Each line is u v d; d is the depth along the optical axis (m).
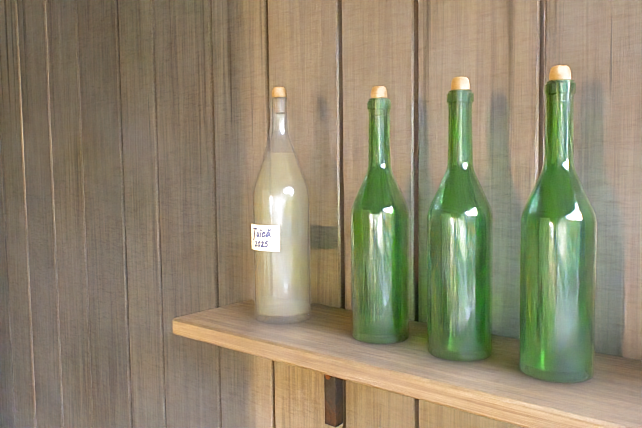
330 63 0.924
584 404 0.549
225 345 0.814
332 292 0.950
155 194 1.232
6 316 1.720
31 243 1.593
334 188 0.933
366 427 0.924
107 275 1.364
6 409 1.758
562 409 0.538
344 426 0.960
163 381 1.258
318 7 0.932
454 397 0.599
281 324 0.844
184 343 1.201
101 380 1.408
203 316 0.896
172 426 1.244
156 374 1.268
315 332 0.801
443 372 0.639
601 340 0.700
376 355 0.700
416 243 0.858
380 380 0.655
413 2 0.831
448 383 0.606
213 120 1.114
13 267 1.670
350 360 0.683
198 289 1.163
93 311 1.412
